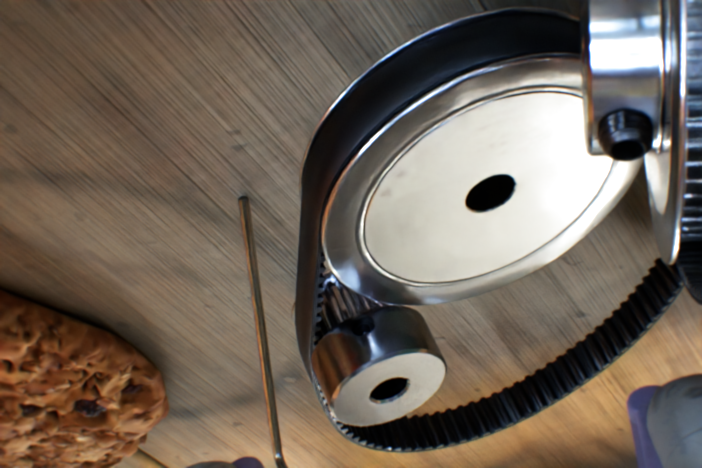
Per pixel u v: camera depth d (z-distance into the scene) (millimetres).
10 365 226
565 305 216
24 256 211
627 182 167
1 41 167
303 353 178
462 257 166
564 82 148
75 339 223
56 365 225
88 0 160
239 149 184
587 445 262
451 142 148
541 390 210
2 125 182
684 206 122
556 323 222
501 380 240
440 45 145
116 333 231
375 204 152
